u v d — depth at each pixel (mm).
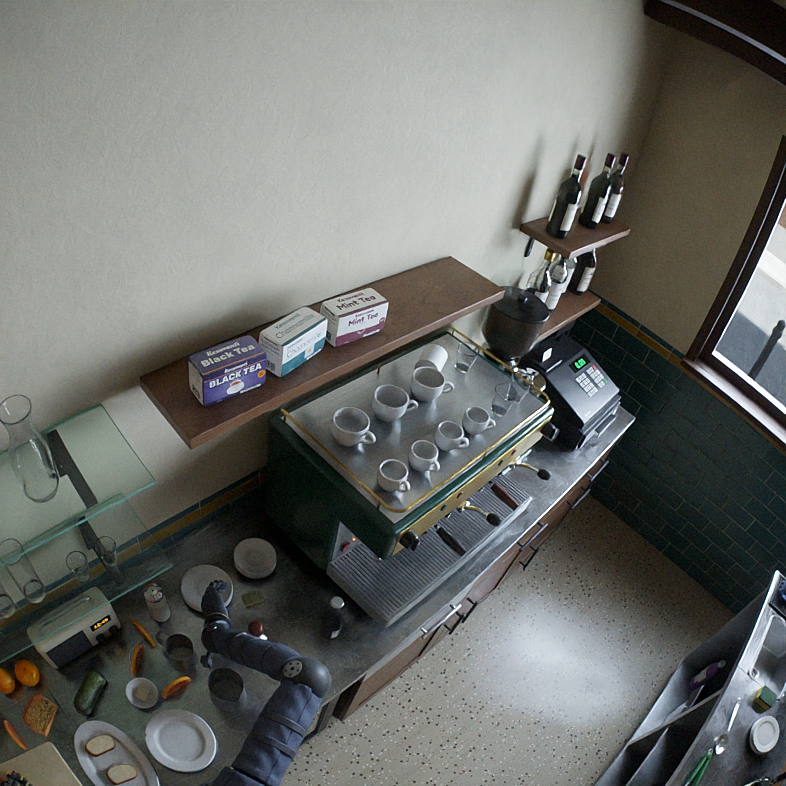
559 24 1266
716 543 2706
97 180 745
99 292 880
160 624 1379
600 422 2195
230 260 1068
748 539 2539
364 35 914
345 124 1046
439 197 1425
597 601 2718
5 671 1068
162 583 1472
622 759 1934
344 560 1544
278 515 1599
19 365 824
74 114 638
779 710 1362
